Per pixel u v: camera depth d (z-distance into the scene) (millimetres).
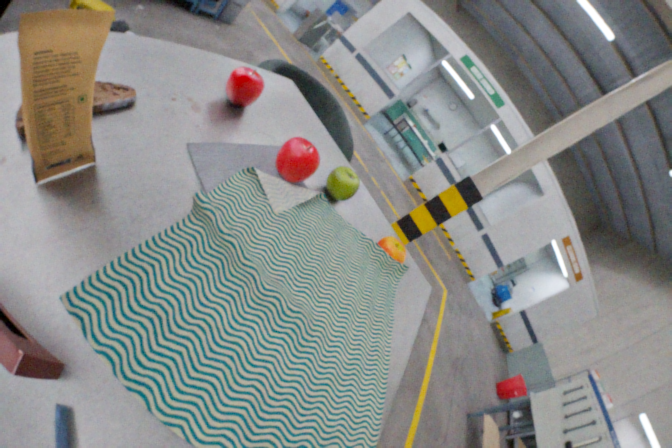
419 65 5360
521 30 3962
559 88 4476
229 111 315
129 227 134
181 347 141
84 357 62
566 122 1658
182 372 131
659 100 1725
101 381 67
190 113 238
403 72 5356
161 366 117
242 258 213
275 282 258
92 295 85
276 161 333
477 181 2214
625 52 1772
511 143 4723
